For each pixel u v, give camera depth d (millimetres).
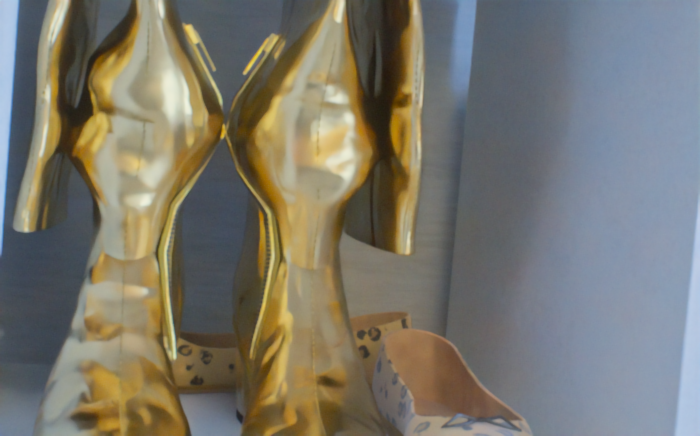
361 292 1098
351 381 790
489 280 997
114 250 795
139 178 782
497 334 974
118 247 794
